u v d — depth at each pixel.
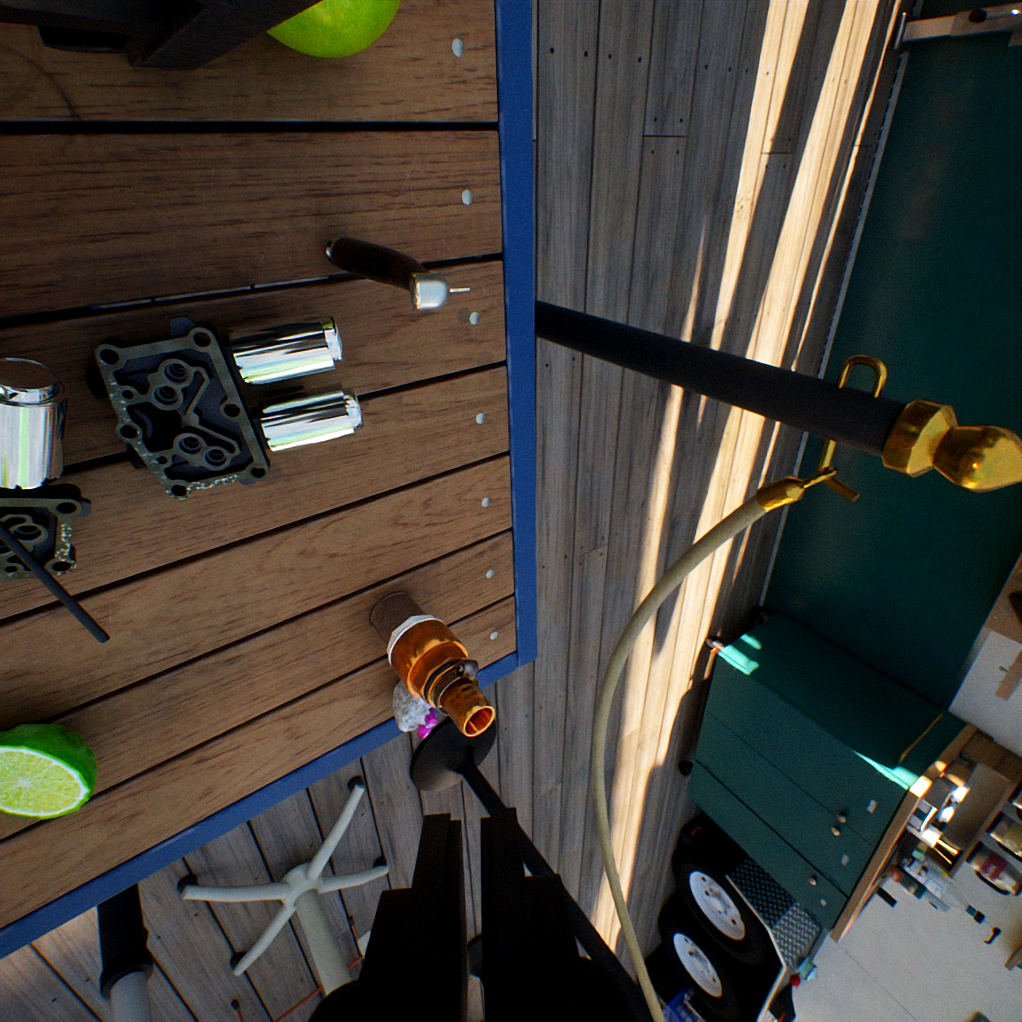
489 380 0.416
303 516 0.374
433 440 0.409
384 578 0.434
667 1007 4.019
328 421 0.303
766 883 3.115
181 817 0.416
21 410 0.224
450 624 0.501
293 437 0.302
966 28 1.518
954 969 2.503
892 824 1.992
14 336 0.257
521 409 0.443
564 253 1.303
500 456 0.456
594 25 1.126
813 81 1.538
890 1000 2.850
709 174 1.459
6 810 0.321
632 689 2.368
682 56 1.271
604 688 0.956
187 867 1.405
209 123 0.278
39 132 0.248
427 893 0.089
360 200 0.317
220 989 1.647
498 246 0.377
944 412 0.443
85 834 0.377
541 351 1.379
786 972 3.011
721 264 1.623
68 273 0.259
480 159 0.346
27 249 0.248
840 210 1.847
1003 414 1.770
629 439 1.702
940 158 1.707
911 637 2.213
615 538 1.865
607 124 1.231
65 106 0.237
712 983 3.773
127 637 0.340
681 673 2.581
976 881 2.299
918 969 2.657
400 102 0.308
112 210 0.259
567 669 2.031
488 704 0.363
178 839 0.421
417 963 0.077
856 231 1.946
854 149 1.760
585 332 0.717
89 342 0.273
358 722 0.480
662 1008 4.241
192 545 0.341
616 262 1.400
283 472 0.355
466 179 0.346
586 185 1.263
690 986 3.875
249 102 0.271
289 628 0.403
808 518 2.415
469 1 0.308
